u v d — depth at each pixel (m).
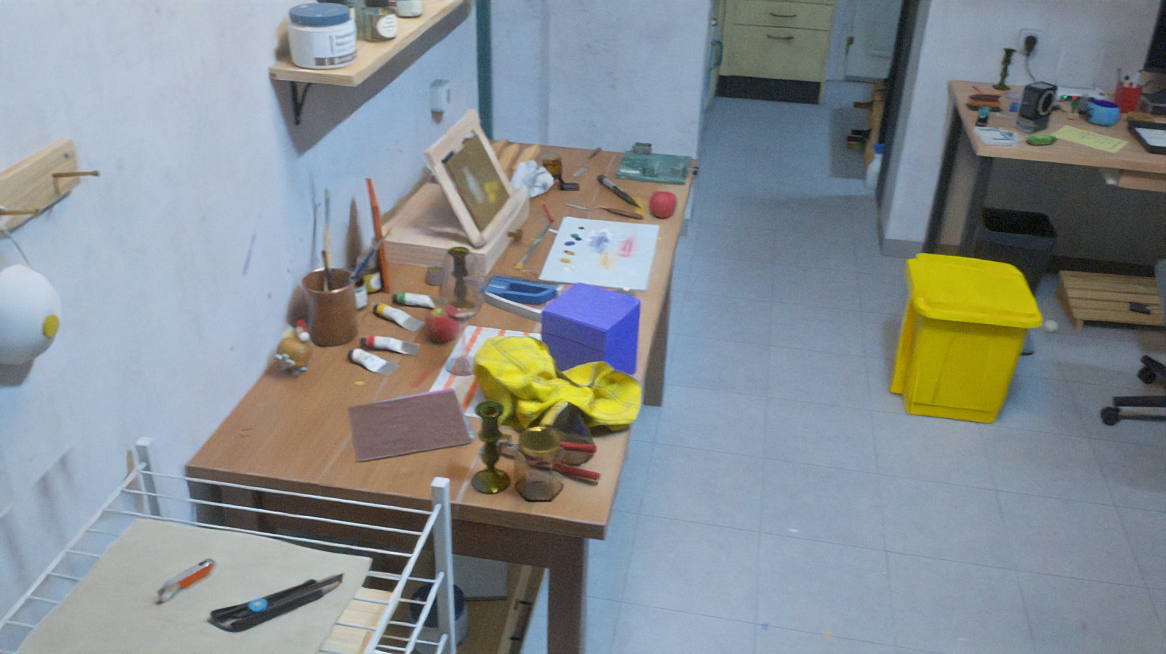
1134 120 3.470
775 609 2.528
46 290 1.213
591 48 4.074
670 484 2.930
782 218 4.575
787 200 4.754
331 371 1.921
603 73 4.114
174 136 1.539
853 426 3.207
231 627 1.223
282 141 1.890
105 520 1.476
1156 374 3.455
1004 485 2.978
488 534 1.707
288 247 1.963
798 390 3.373
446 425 1.777
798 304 3.885
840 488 2.941
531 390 1.738
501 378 1.750
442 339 2.005
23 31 1.194
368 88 2.271
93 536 1.451
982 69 3.847
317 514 1.755
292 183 1.949
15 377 1.253
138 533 1.364
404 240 2.291
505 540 1.707
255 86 1.767
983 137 3.281
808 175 5.031
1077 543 2.770
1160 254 4.059
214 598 1.269
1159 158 3.206
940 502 2.902
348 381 1.894
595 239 2.442
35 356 1.222
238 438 1.736
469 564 2.174
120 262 1.442
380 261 2.184
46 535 1.345
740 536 2.751
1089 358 3.607
